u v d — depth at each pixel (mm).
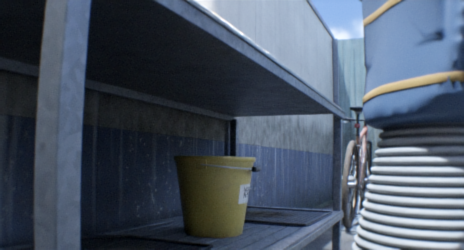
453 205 775
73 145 455
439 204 787
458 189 781
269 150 3065
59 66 439
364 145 3821
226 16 2396
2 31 796
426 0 828
